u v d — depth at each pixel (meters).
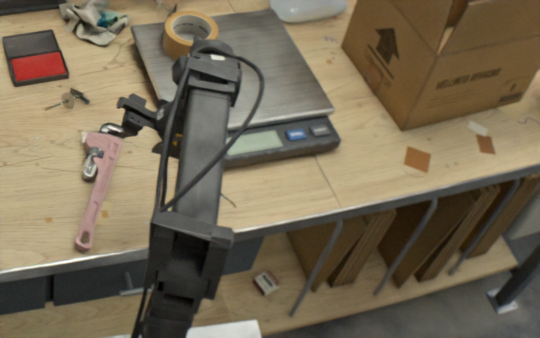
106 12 1.551
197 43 1.016
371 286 1.856
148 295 1.883
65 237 1.185
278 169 1.263
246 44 1.421
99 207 1.203
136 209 1.218
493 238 1.824
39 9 1.584
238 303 1.851
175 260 0.818
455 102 1.283
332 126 1.283
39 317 1.852
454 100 1.277
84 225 1.179
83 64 1.468
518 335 1.880
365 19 1.369
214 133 0.853
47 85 1.430
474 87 1.264
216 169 0.823
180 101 1.007
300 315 1.813
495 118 1.321
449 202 1.658
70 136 1.336
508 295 1.907
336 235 1.525
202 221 0.778
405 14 1.237
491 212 1.763
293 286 1.875
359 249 1.724
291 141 1.263
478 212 1.616
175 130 1.027
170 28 1.388
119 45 1.504
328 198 1.213
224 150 0.781
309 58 1.459
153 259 0.803
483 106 1.320
